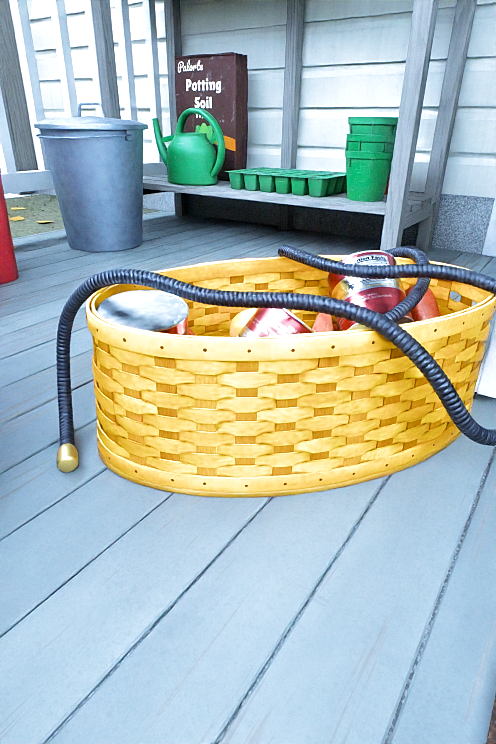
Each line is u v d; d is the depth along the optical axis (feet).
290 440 1.516
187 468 1.572
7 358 2.517
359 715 1.015
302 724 0.998
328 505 1.575
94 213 4.390
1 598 1.254
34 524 1.485
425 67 3.378
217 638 1.164
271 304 1.491
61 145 4.116
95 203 4.345
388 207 3.828
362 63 4.683
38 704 1.026
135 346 1.405
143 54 6.010
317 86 4.969
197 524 1.491
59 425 1.844
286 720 1.004
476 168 4.441
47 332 2.830
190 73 5.206
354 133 3.935
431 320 1.505
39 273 3.923
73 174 4.221
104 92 5.026
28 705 1.024
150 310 1.639
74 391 2.216
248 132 5.596
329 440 1.549
